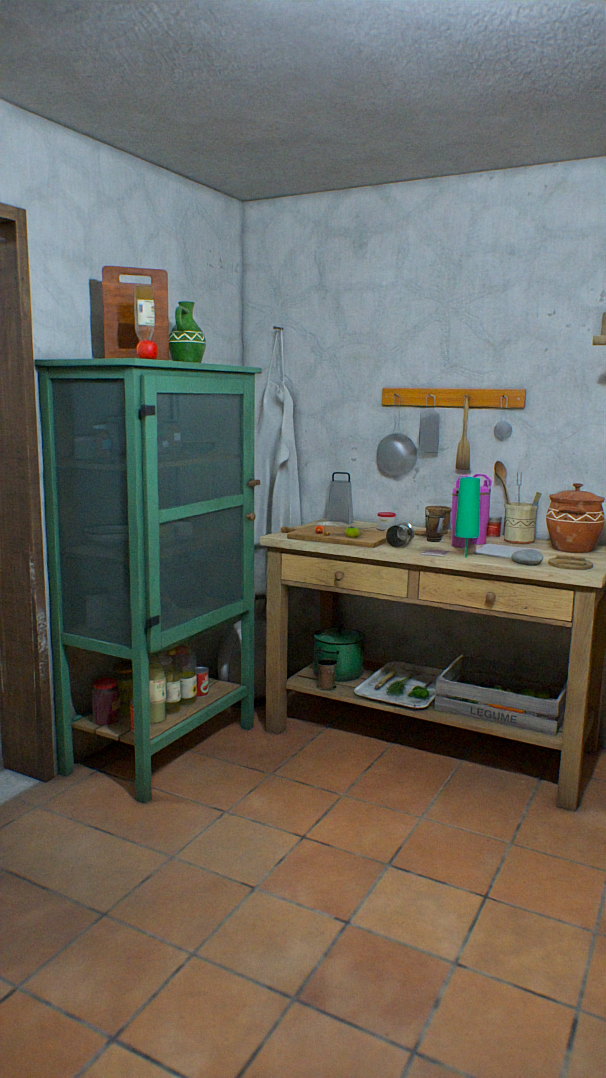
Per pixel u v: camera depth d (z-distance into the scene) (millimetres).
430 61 2009
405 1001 1790
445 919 2074
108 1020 1723
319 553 2953
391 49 1943
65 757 2794
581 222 2842
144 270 2664
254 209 3485
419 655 3440
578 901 2157
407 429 3299
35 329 2527
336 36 1877
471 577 2671
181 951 1940
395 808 2629
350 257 3299
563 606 2533
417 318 3200
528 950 1962
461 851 2386
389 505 3397
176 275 3142
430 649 3413
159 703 2800
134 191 2877
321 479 3541
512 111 2350
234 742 3108
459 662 3155
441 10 1743
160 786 2752
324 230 3341
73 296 2659
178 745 3074
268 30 1852
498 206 2976
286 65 2047
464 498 2637
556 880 2249
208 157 2855
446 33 1853
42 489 2624
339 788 2757
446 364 3175
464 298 3095
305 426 3536
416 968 1894
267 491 3656
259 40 1905
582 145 2654
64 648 2732
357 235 3272
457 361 3150
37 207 2483
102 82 2179
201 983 1835
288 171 3018
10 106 2353
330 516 3384
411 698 3047
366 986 1834
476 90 2194
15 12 1783
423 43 1907
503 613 2638
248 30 1854
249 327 3597
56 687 2755
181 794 2699
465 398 3111
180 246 3147
